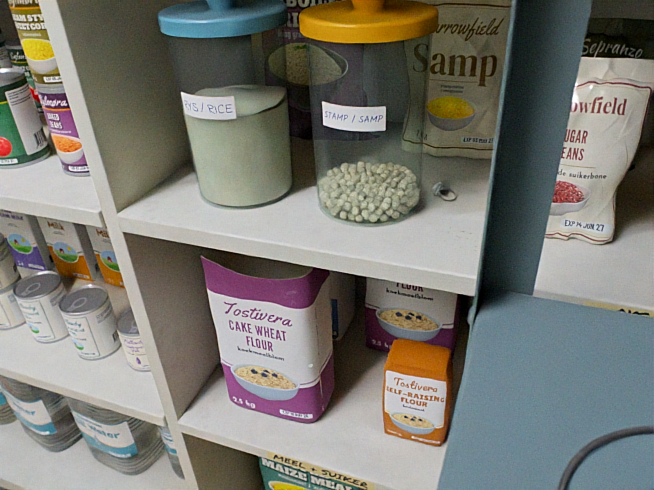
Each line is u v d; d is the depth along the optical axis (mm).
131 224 587
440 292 771
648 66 432
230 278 648
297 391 725
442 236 528
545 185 314
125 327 833
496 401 282
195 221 569
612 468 247
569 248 503
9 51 822
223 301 677
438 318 798
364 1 467
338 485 918
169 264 698
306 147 723
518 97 293
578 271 473
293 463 725
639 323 327
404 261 495
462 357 860
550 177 311
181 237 571
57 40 496
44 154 720
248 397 765
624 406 276
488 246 348
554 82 283
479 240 520
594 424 268
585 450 252
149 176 633
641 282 457
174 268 710
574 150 465
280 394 740
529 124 299
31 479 1153
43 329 903
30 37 583
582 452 251
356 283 999
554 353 309
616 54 564
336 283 836
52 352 902
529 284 352
